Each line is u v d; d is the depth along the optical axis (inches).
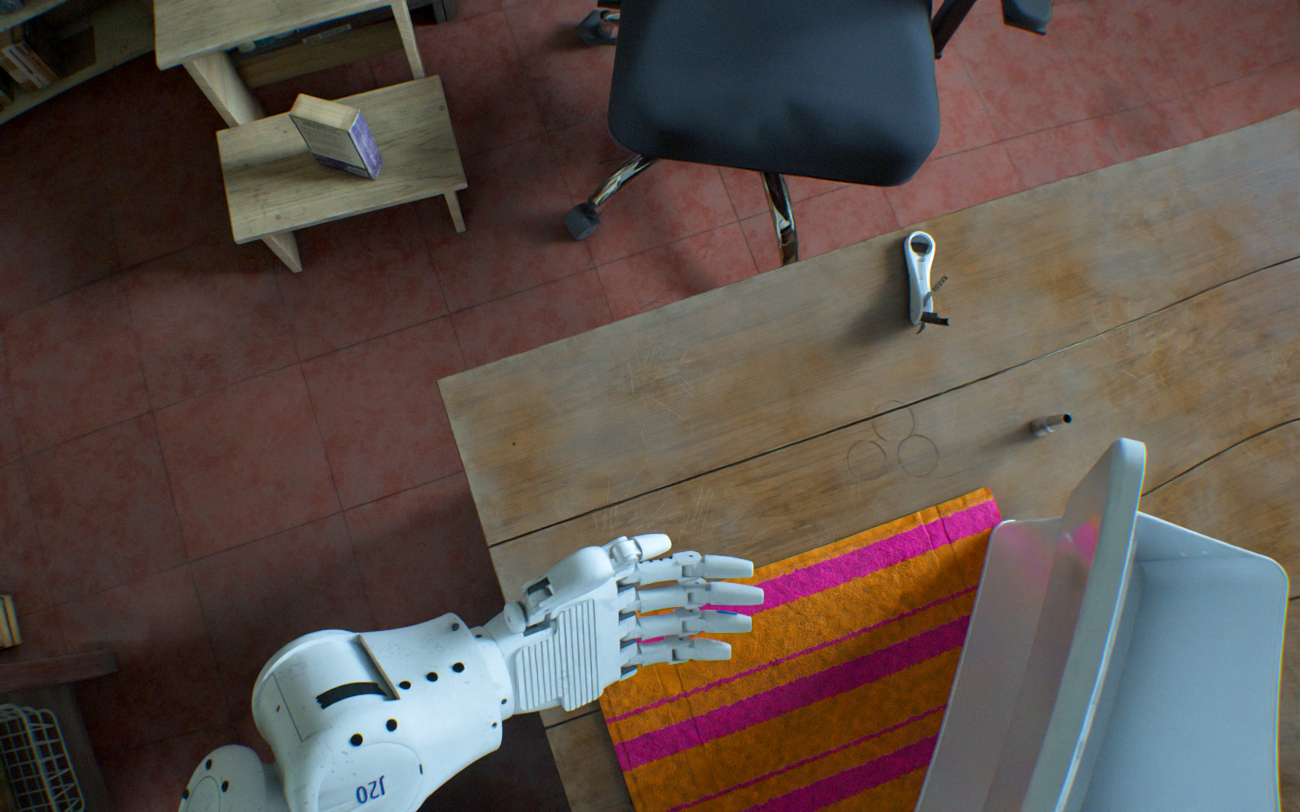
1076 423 32.02
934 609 30.66
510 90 66.25
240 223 53.94
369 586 59.51
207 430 61.51
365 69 66.63
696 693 30.17
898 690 30.15
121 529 60.23
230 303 63.22
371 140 51.49
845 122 45.31
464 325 62.88
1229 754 23.25
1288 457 31.71
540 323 62.89
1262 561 23.60
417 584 59.53
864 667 30.31
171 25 45.77
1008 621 27.77
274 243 57.87
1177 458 31.74
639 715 30.04
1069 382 32.31
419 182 54.40
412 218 64.38
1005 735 25.24
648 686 30.22
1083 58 67.22
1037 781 16.57
